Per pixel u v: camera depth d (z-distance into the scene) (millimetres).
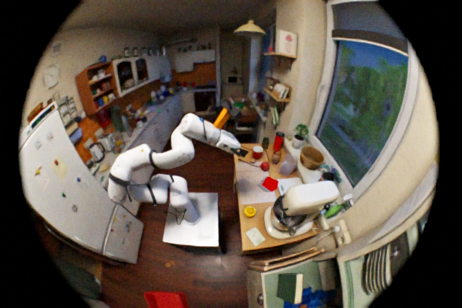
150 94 2543
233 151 510
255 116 2016
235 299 683
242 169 1056
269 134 1712
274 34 1456
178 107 3140
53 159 232
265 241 606
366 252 97
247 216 721
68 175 366
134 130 1550
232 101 2473
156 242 1154
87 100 766
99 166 967
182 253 1103
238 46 3199
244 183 946
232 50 3286
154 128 1965
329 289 217
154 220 1389
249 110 2236
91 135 1012
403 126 174
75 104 596
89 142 971
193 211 672
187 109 3487
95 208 582
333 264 312
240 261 1066
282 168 1060
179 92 3069
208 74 3376
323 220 567
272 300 289
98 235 505
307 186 506
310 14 453
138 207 1352
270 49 1060
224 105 457
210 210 808
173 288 723
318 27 519
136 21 983
